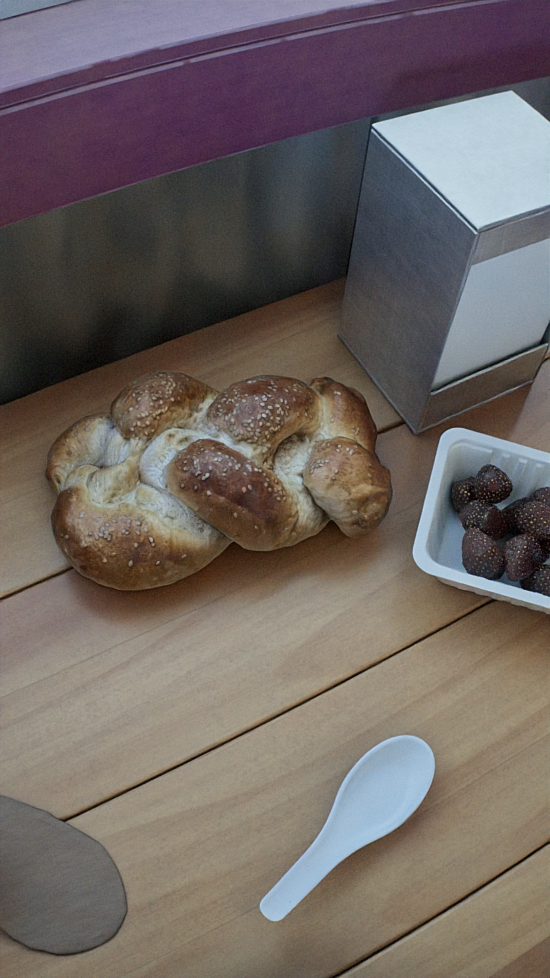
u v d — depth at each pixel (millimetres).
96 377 624
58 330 607
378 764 478
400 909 439
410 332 560
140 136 496
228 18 475
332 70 527
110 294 614
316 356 646
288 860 451
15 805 453
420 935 432
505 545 527
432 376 558
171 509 514
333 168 614
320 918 435
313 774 479
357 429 553
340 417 550
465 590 542
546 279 542
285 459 539
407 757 478
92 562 497
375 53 532
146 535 500
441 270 500
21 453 585
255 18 477
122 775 472
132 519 501
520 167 487
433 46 550
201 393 560
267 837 458
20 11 473
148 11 477
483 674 517
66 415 604
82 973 411
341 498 516
